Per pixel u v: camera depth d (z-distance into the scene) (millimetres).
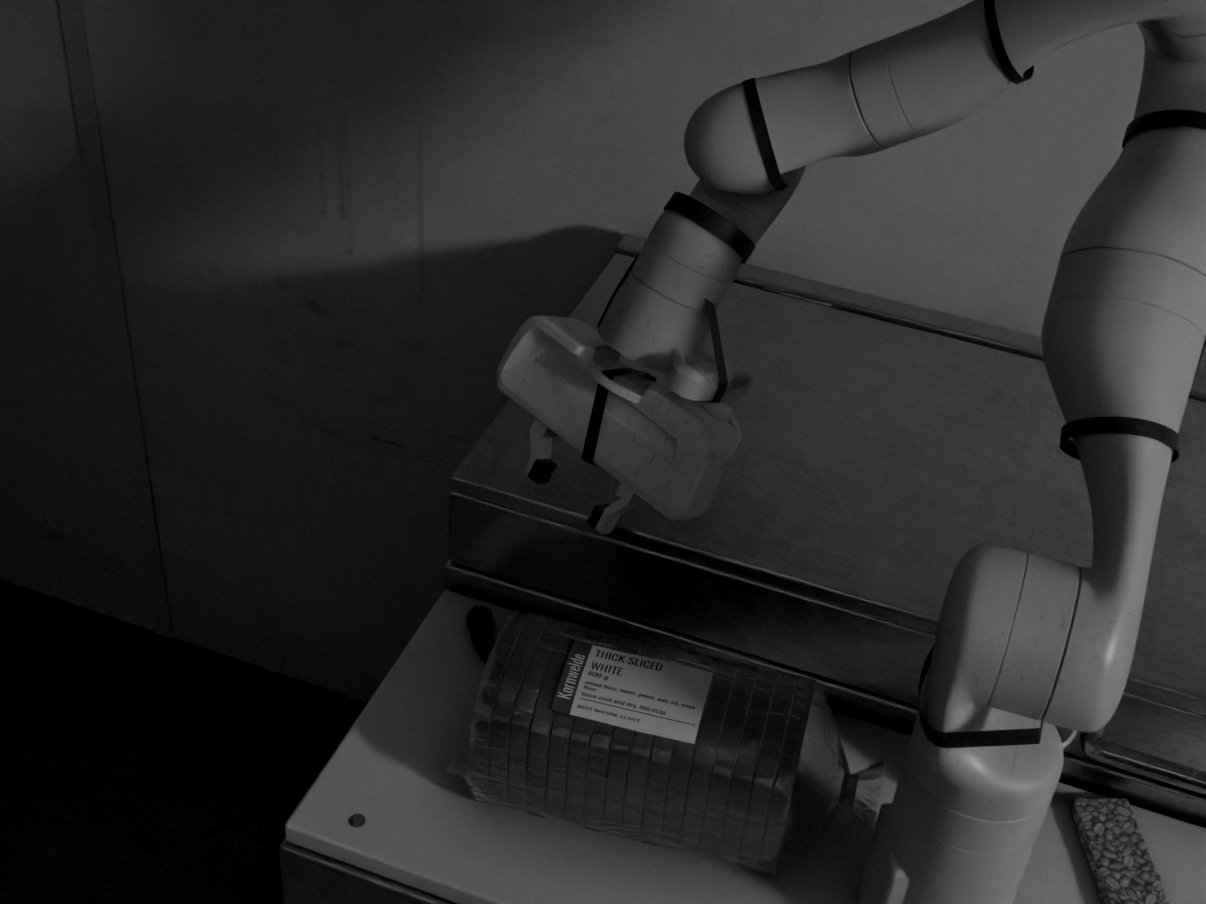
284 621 2170
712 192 1158
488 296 1722
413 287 1752
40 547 2268
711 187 1160
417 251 1721
